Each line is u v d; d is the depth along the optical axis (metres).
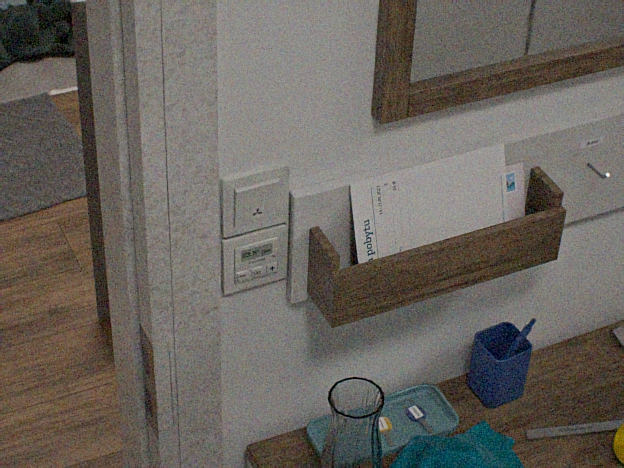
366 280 1.574
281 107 1.478
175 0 1.323
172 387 1.659
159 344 1.604
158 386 1.647
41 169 3.570
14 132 3.696
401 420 1.820
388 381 1.855
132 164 1.467
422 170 1.603
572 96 1.669
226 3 1.364
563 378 1.895
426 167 1.605
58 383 2.980
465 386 1.878
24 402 2.931
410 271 1.598
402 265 1.585
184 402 1.685
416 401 1.848
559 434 1.805
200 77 1.394
